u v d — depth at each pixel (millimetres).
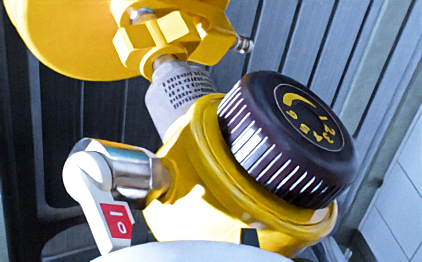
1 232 863
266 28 779
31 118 736
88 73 398
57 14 360
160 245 168
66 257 1276
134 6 358
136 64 344
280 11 767
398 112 1001
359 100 942
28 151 772
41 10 355
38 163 796
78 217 896
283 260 170
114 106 780
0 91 691
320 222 288
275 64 830
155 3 362
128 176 260
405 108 1000
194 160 272
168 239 283
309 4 776
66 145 798
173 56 346
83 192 252
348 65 879
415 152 1045
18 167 785
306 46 827
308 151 264
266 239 273
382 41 866
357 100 940
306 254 1224
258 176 268
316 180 265
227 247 168
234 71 812
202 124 283
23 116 730
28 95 711
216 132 283
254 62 813
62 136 784
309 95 297
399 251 1134
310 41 823
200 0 389
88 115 775
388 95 954
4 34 645
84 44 382
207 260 161
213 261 161
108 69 402
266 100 271
